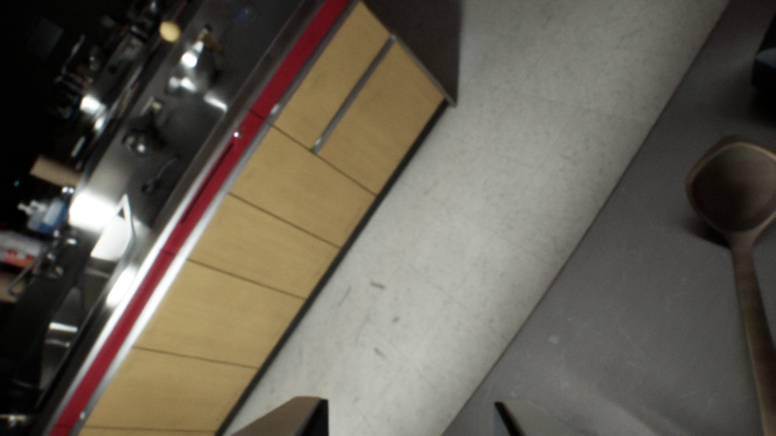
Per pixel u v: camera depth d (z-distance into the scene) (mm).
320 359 1805
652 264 369
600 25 1571
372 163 1762
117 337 1407
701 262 343
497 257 1464
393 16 2640
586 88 1501
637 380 339
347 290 1876
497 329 1351
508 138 1646
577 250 422
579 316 393
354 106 1588
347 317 1807
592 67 1519
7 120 8009
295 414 82
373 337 1670
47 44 7880
